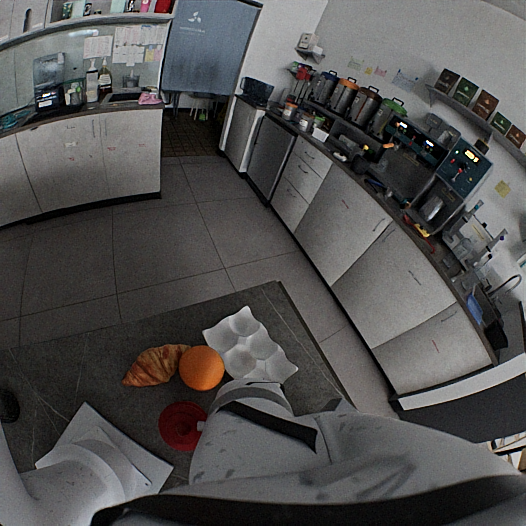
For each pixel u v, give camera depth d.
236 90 2.013
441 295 0.902
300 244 1.869
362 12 1.061
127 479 0.140
